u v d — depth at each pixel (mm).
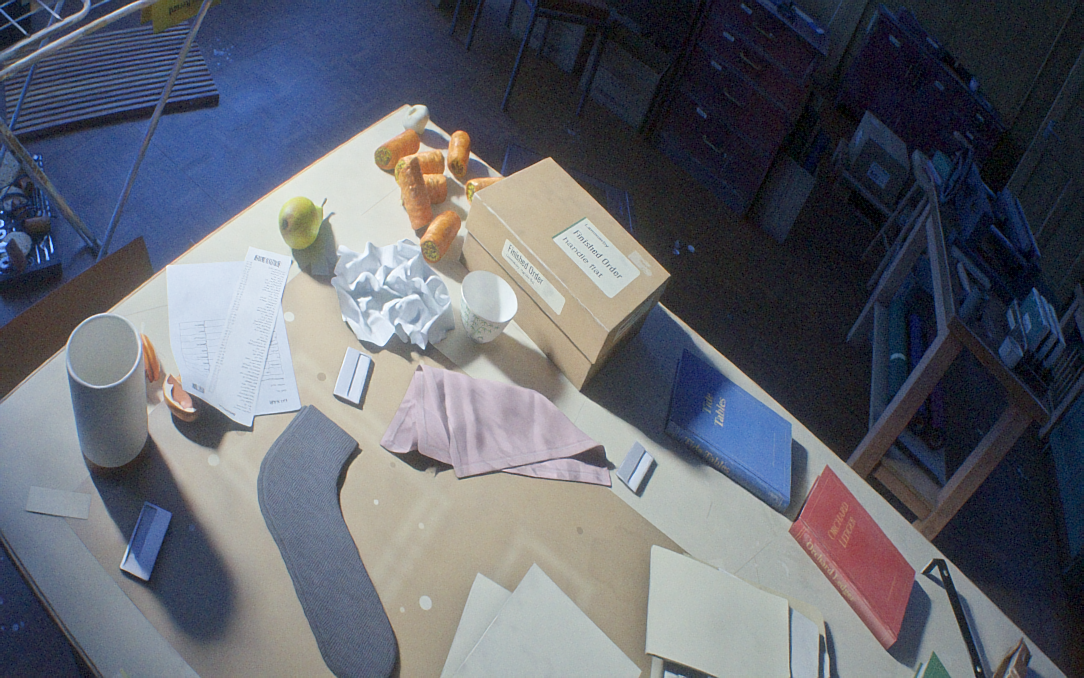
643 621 775
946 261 2009
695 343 1117
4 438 611
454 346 921
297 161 2291
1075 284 4371
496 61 3236
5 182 1697
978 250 2113
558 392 940
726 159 3122
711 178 3209
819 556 913
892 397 2258
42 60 2109
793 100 2843
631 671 684
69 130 1994
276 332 827
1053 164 4187
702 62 2985
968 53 4617
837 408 2599
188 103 2263
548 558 781
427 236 976
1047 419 1718
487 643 650
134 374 589
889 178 3725
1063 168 4143
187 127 2201
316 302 879
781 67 2813
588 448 880
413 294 910
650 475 912
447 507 774
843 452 2448
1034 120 4501
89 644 542
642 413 975
